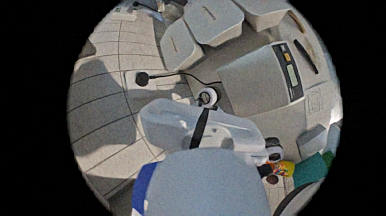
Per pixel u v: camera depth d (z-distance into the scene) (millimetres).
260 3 53
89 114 66
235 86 215
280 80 146
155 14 237
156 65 239
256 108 204
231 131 103
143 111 75
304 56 100
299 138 180
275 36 131
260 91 184
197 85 341
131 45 158
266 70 157
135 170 123
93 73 70
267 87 171
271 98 173
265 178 311
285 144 220
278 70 140
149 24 212
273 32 128
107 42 83
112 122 113
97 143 72
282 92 152
